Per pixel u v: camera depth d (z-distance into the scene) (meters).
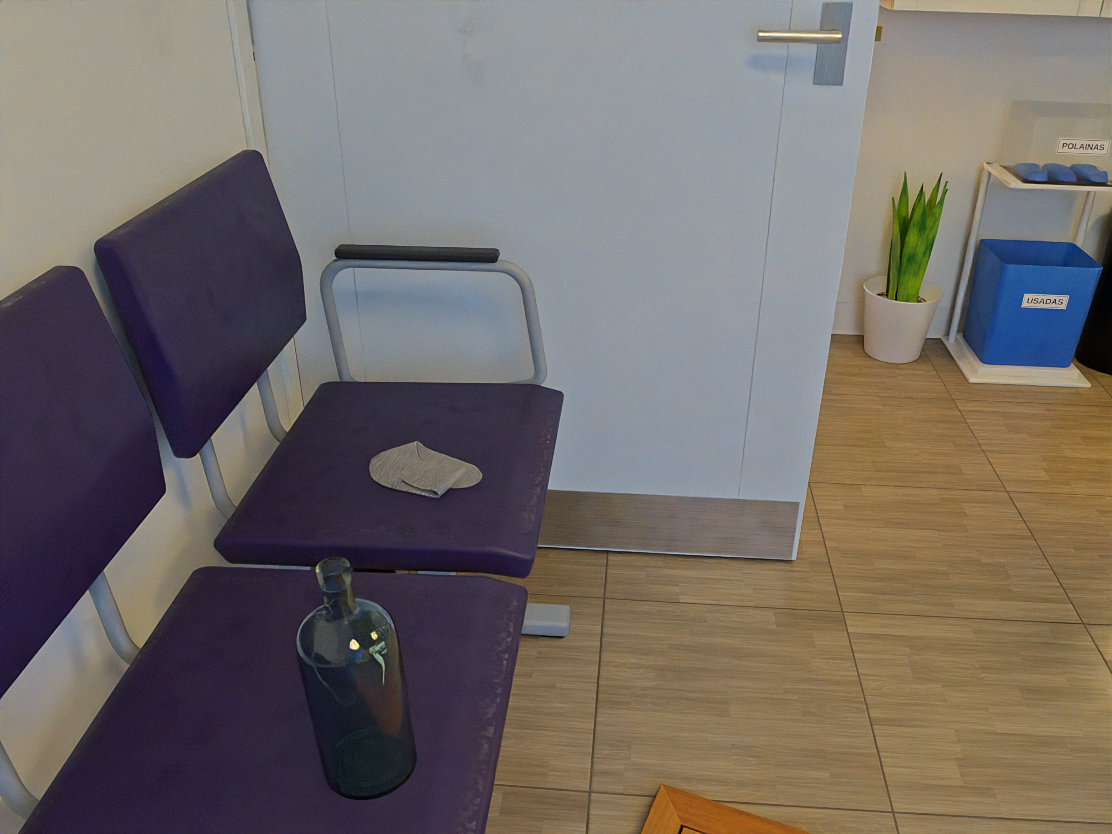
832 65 1.412
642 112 1.476
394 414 1.504
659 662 1.632
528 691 1.573
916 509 2.040
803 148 1.480
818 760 1.441
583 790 1.395
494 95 1.485
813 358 1.654
